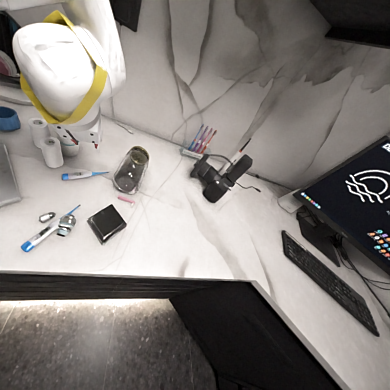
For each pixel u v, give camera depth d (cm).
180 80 59.4
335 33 48.5
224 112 69.7
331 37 49.4
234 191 77.5
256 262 54.1
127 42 50.6
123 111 67.3
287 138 81.9
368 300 69.9
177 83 60.1
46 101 16.0
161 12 45.9
